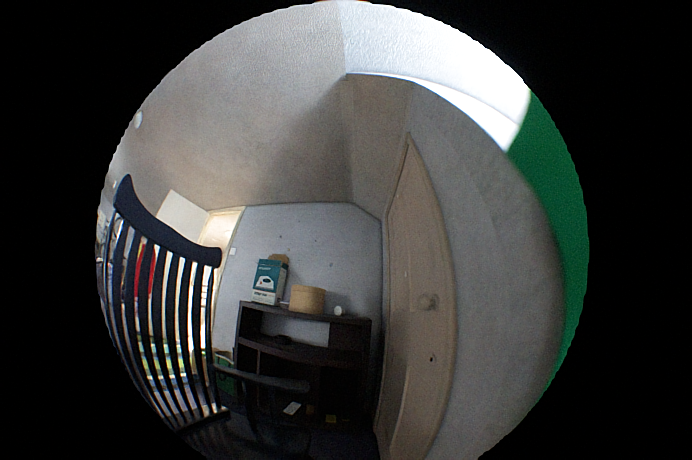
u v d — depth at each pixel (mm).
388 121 617
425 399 265
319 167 1168
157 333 193
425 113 353
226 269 1399
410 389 392
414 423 260
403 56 320
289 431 280
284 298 1245
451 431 107
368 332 830
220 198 1546
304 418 631
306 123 793
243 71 357
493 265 175
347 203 1587
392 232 996
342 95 606
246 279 1338
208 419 164
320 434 524
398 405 418
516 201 119
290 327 1145
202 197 1490
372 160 935
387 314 898
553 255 58
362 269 1297
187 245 424
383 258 1277
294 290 1009
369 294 1210
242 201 1626
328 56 370
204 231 1718
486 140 150
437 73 357
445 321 289
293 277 1315
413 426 255
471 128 177
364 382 706
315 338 1100
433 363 295
